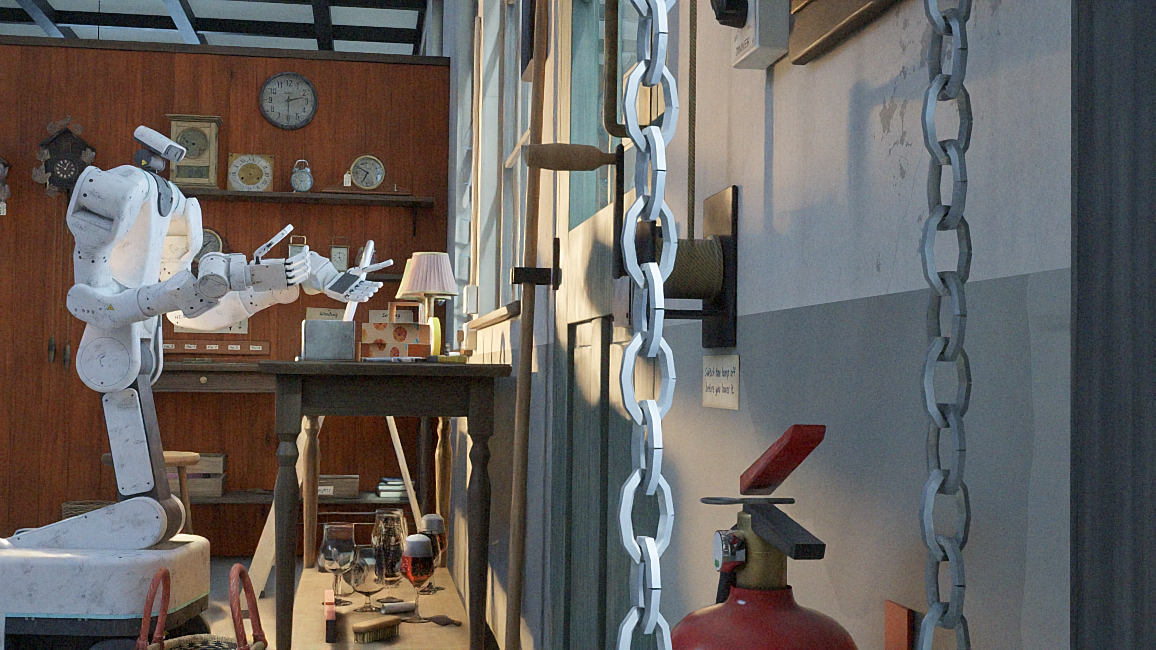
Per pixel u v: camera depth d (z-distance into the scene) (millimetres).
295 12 9888
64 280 6099
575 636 2379
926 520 581
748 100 1330
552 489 2653
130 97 6168
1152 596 485
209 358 6048
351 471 6263
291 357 6239
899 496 936
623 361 565
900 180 945
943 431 867
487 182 4530
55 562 3342
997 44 803
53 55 6122
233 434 6188
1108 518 514
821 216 1109
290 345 6240
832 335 1077
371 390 3000
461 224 5765
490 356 4030
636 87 568
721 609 899
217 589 5247
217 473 5782
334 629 3142
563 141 2597
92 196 3358
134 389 3560
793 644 854
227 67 6237
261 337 6221
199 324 3804
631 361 564
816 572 1104
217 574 5629
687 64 1590
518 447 2735
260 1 9228
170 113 6193
